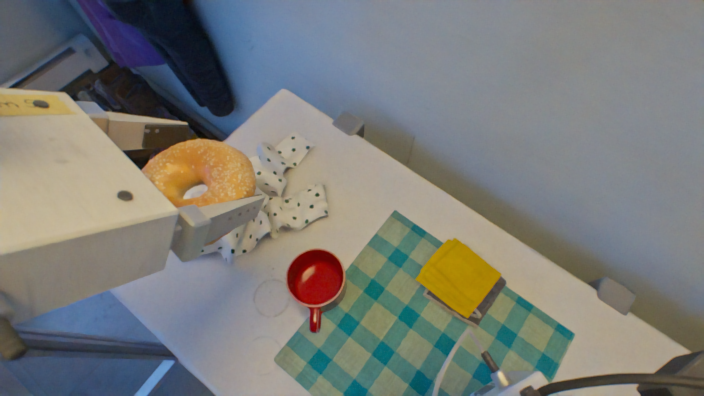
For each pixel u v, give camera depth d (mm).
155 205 155
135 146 226
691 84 340
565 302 535
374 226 581
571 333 516
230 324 519
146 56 1110
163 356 1071
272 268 552
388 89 632
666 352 508
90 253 136
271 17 693
